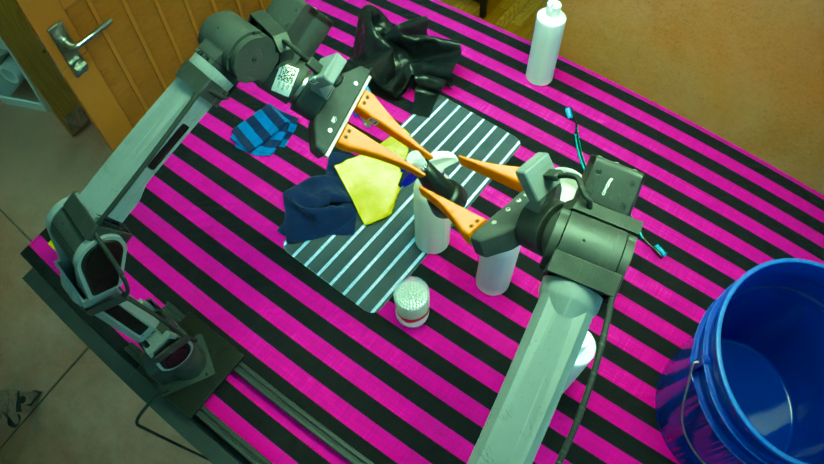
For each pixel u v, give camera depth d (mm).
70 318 1038
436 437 928
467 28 1414
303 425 920
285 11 651
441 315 1036
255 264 1091
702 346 767
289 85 686
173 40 1580
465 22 1425
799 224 1121
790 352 912
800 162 1304
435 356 998
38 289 1069
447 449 918
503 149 1218
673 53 1322
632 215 1136
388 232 1121
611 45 1419
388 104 1288
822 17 1020
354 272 1078
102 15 1345
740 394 941
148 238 1122
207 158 1220
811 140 1241
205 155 1224
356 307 1046
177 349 825
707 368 728
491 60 1356
